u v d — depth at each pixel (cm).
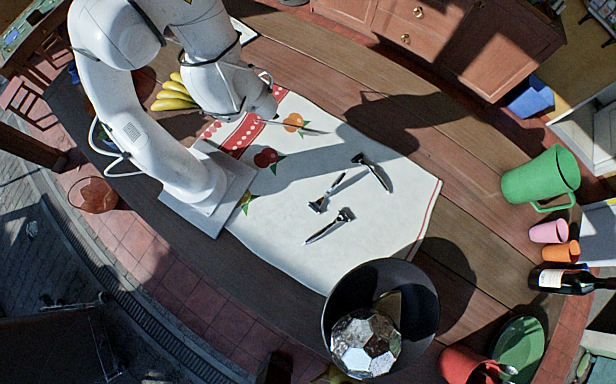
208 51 28.4
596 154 145.0
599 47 77.8
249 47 73.8
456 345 46.0
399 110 66.9
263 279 53.0
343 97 67.8
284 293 52.1
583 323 103.2
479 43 119.1
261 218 57.1
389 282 51.4
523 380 39.0
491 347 44.1
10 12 127.3
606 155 130.5
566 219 56.7
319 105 66.9
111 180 59.5
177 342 109.6
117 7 15.5
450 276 52.9
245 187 58.1
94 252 122.6
